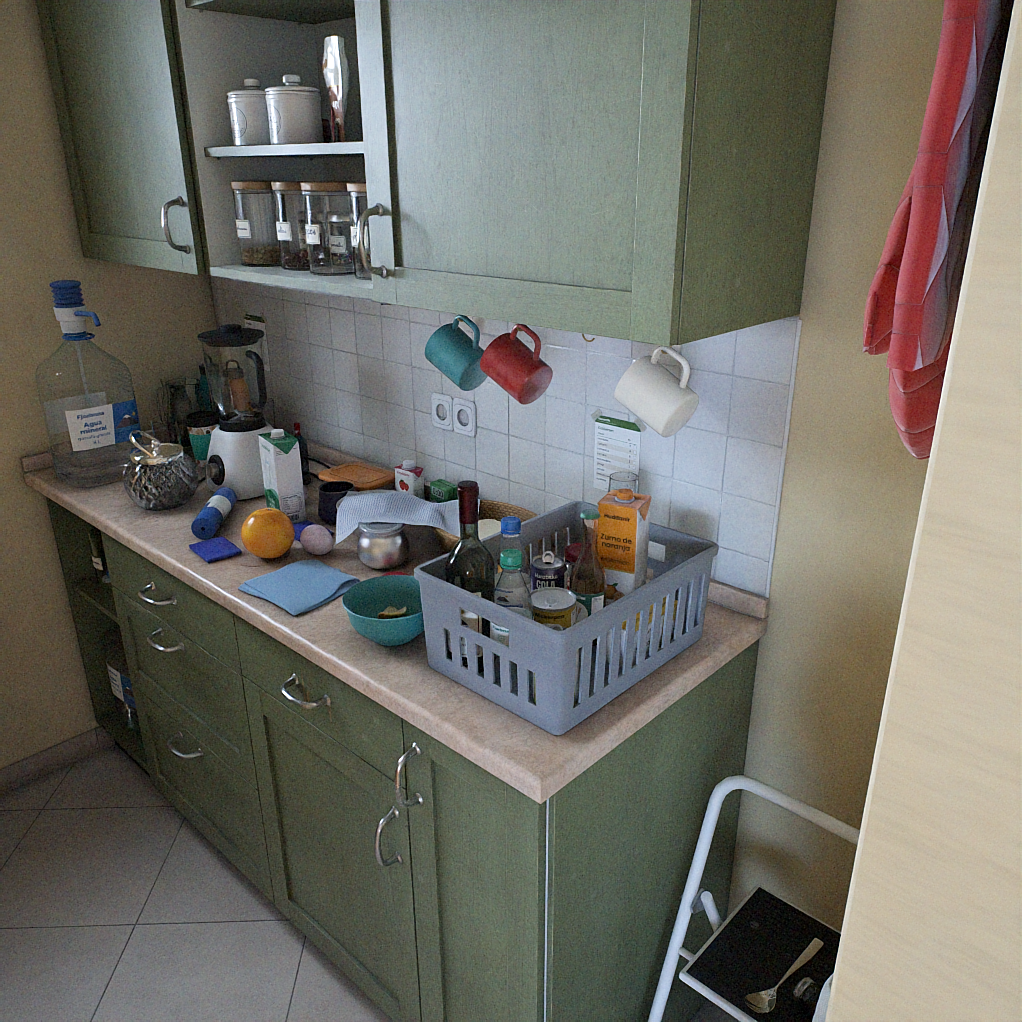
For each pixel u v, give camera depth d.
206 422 2.218
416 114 1.270
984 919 0.344
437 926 1.432
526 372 1.383
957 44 0.279
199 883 2.115
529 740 1.180
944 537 0.313
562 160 1.114
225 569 1.688
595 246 1.116
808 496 1.384
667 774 1.387
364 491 1.883
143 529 1.877
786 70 1.106
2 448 2.193
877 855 0.370
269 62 1.801
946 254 0.316
